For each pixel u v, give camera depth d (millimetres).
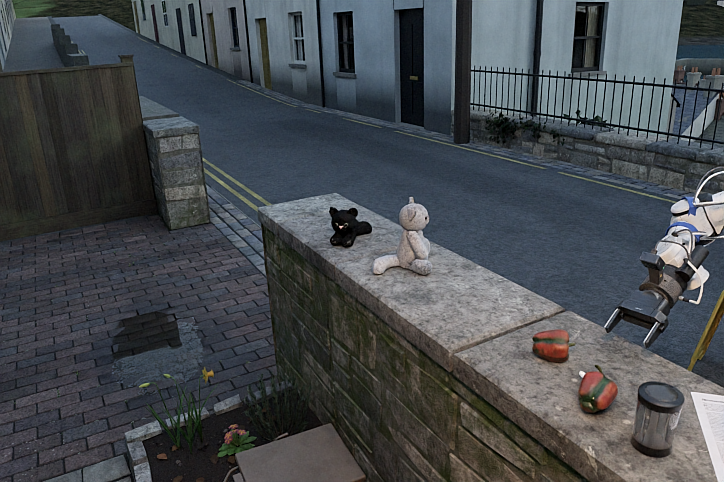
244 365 3100
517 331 1491
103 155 5375
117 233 5265
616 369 1305
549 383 1270
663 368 1301
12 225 5142
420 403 1664
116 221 5713
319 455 1858
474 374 1355
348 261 1981
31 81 4894
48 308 3830
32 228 5234
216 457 2282
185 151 5158
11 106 4874
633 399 1200
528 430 1215
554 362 1347
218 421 2506
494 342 1444
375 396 1945
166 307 3791
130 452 2298
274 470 1799
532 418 1195
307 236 2236
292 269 2424
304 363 2558
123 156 5459
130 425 2639
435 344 1483
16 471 2361
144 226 5434
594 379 1157
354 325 1967
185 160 5178
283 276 2562
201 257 4622
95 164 5361
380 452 1998
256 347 3271
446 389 1517
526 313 1581
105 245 4971
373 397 1953
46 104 5008
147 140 5486
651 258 1271
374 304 1753
